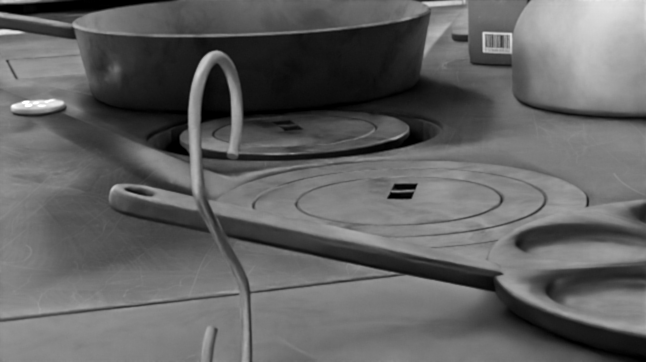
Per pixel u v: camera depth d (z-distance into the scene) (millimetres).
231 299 637
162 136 1055
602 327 545
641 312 579
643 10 1019
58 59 1447
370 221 765
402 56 1141
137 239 744
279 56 1075
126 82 1117
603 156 904
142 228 766
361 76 1110
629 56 1014
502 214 769
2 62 1440
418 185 843
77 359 567
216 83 1082
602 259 655
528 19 1081
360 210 789
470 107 1093
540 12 1070
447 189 831
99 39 1122
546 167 878
